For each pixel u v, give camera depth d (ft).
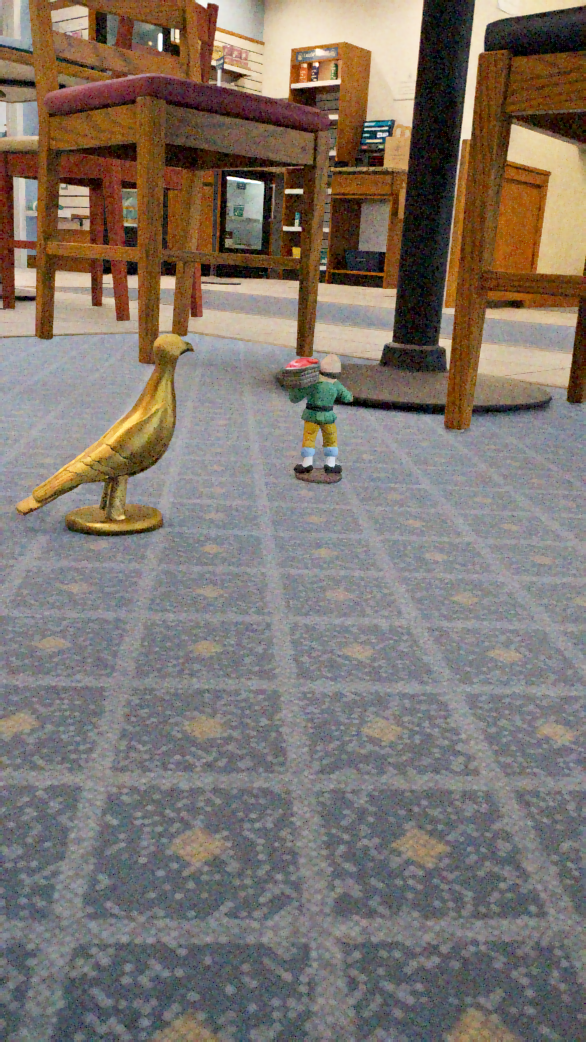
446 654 1.555
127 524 2.083
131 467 2.065
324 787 1.142
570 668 1.531
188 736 1.241
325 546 2.099
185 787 1.123
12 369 4.634
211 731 1.258
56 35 5.552
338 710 1.339
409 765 1.204
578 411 4.414
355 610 1.726
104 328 7.231
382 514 2.395
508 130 3.327
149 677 1.405
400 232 22.853
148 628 1.585
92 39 19.279
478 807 1.120
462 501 2.579
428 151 4.259
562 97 3.132
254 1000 0.809
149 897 0.929
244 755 1.203
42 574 1.811
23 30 20.152
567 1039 0.789
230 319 9.068
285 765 1.185
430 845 1.041
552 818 1.107
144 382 4.472
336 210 23.685
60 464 2.716
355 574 1.924
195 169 6.375
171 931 0.885
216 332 7.503
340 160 23.472
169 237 22.242
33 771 1.137
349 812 1.093
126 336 6.700
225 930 0.890
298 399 2.675
